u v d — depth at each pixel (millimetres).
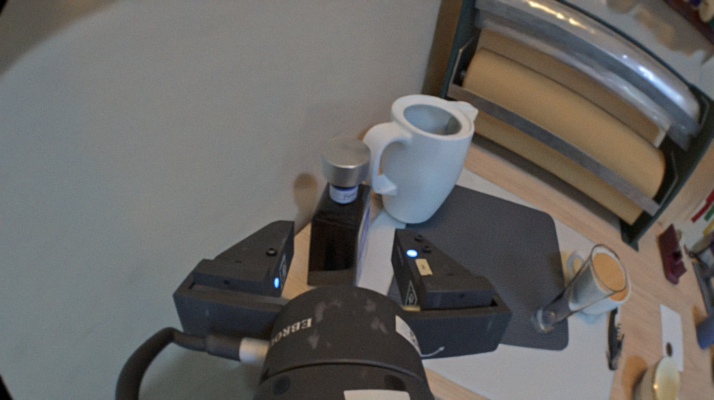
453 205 455
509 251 401
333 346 71
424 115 387
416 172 329
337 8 266
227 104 219
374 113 471
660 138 425
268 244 155
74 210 122
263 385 63
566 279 375
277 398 55
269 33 215
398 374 65
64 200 112
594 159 418
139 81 137
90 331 151
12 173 66
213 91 199
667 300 339
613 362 259
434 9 459
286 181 353
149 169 176
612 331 295
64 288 122
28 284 86
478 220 438
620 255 419
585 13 385
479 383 266
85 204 131
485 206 462
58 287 116
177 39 146
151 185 183
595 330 310
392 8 350
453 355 117
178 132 187
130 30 112
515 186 517
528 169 565
